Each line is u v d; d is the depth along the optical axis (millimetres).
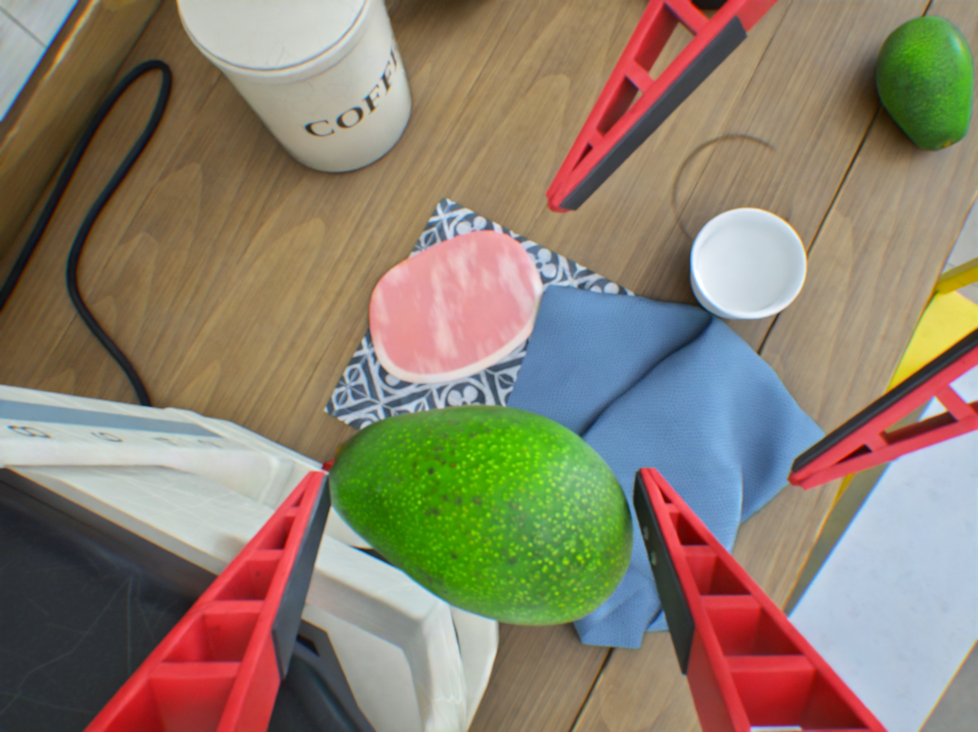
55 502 196
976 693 1306
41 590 171
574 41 542
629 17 542
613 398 494
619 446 478
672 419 472
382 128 503
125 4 534
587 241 520
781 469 470
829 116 522
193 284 533
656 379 481
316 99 432
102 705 167
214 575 197
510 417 191
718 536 467
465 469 179
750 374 479
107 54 541
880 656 1093
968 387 1141
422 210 530
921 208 509
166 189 545
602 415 483
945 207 508
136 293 535
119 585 171
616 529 182
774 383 477
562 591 176
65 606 170
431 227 527
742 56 533
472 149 535
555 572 174
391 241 529
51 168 544
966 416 142
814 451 158
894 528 1118
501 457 179
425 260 521
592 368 496
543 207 526
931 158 513
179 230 540
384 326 516
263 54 393
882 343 497
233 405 518
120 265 539
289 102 431
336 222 533
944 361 143
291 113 445
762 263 490
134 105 557
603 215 522
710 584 168
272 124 472
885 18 530
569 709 476
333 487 201
